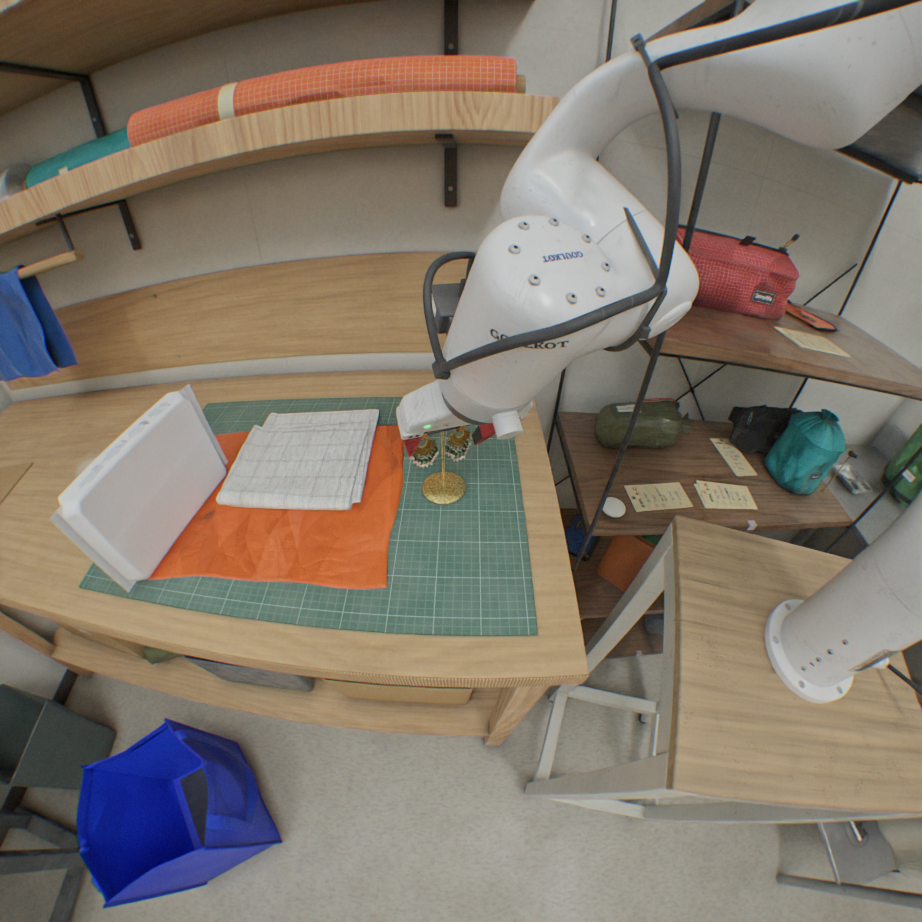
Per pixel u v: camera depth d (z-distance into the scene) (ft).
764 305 1.441
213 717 3.134
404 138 1.205
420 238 1.914
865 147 1.057
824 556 1.316
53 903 1.552
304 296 2.123
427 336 2.342
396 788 2.847
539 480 1.766
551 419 2.809
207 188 1.602
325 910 2.020
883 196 1.373
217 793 1.904
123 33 0.822
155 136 0.933
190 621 1.192
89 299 1.960
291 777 2.827
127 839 1.741
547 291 0.489
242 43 1.103
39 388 2.447
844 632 0.782
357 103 0.903
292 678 2.533
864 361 1.277
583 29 1.114
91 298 1.958
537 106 0.914
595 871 2.282
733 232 1.743
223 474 1.692
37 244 1.607
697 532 1.439
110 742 2.667
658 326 0.650
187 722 3.046
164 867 1.442
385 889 2.195
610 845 2.433
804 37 0.243
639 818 2.354
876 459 2.599
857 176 1.341
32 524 1.446
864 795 0.653
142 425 1.228
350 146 1.373
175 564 1.352
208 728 3.043
